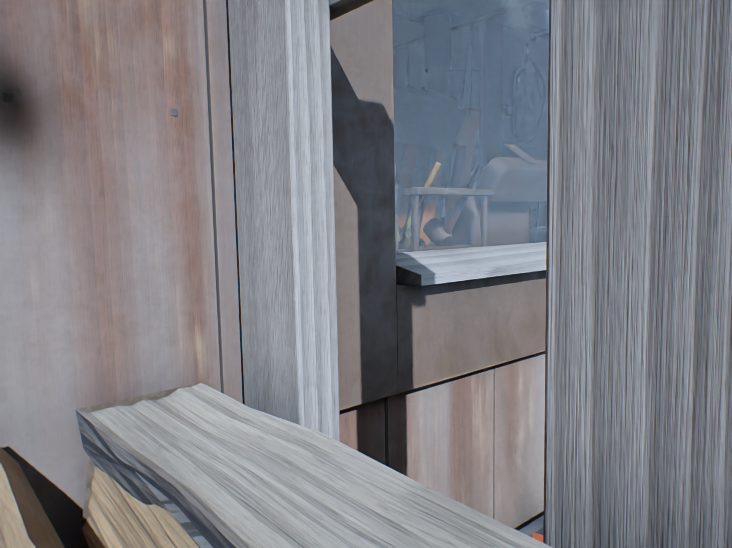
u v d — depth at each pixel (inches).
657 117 8.26
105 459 14.43
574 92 9.20
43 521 11.42
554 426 9.96
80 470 17.10
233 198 19.81
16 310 15.77
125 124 17.32
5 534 9.95
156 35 17.76
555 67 9.43
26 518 10.58
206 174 19.09
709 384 8.00
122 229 17.45
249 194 17.67
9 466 13.31
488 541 8.97
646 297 8.57
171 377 18.74
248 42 17.00
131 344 17.84
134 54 17.37
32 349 16.08
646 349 8.63
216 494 11.01
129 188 17.51
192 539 10.73
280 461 12.45
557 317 9.75
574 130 9.25
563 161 9.44
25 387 16.03
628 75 8.53
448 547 8.95
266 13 16.11
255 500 10.77
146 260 17.98
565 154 9.41
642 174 8.48
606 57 8.76
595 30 8.86
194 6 18.48
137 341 17.95
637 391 8.79
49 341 16.34
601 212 9.01
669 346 8.37
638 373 8.76
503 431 31.03
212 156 19.30
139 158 17.65
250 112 17.23
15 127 15.49
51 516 16.66
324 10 16.10
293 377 16.50
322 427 16.96
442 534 9.27
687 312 8.15
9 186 15.48
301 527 9.80
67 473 16.87
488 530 9.26
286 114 15.72
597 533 9.49
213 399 16.78
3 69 15.24
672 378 8.37
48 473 16.54
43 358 16.27
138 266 17.83
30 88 15.66
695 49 7.81
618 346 8.97
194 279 19.04
